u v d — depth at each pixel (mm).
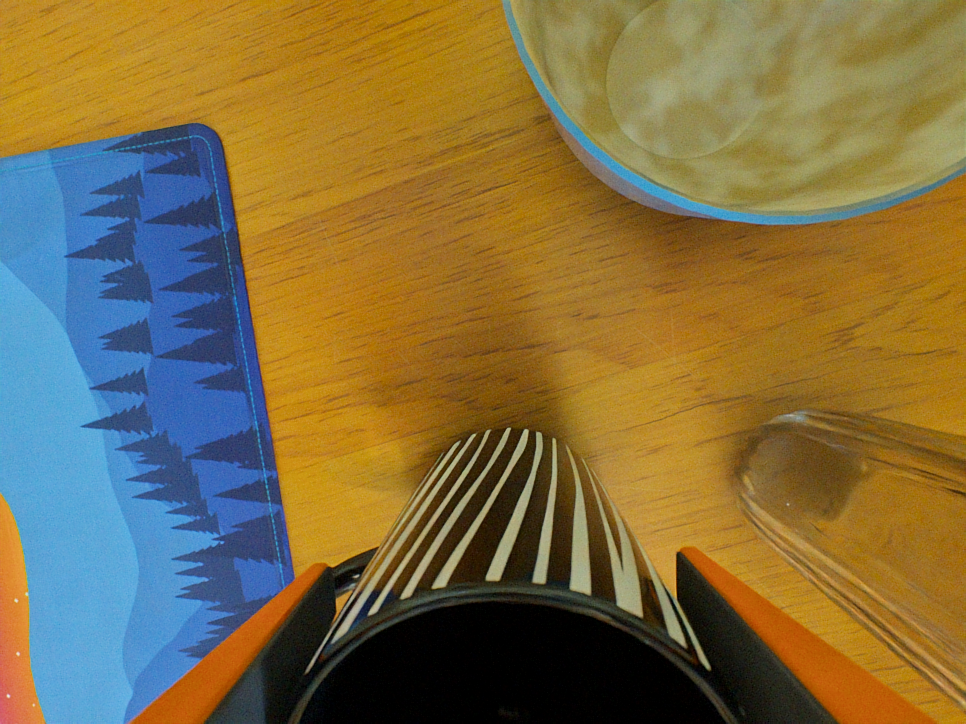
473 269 154
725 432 151
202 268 159
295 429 164
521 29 87
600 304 151
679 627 58
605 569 61
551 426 156
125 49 157
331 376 161
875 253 143
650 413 153
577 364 153
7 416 171
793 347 147
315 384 162
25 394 169
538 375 155
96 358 166
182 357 163
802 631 56
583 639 121
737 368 149
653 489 155
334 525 166
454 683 111
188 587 171
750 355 149
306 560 168
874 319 145
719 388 150
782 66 133
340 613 67
